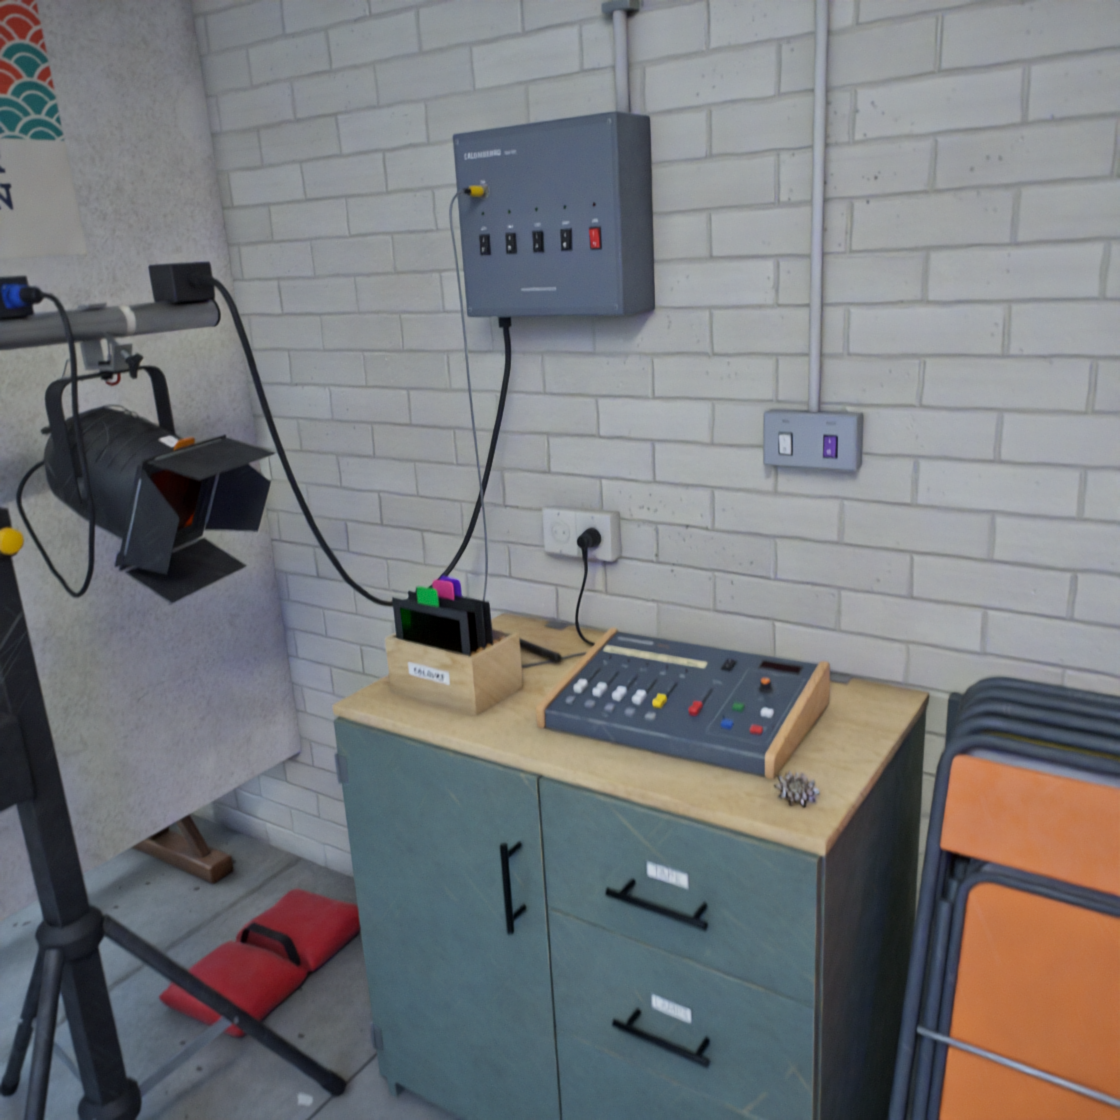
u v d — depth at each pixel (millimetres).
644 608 1879
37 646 1977
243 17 2024
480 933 1633
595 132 1550
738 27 1499
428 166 1875
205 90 2137
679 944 1403
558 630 1962
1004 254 1387
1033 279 1375
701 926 1315
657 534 1819
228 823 2882
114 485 1526
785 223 1539
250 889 2600
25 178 1854
